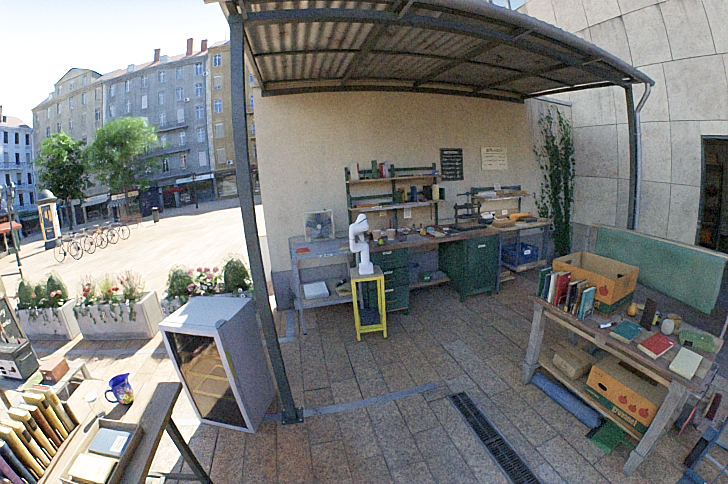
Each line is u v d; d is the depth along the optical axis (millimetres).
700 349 723
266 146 3083
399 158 3460
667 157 2384
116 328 2608
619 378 1085
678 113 2043
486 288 3307
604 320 1253
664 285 1110
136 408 865
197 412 1603
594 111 3464
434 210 3653
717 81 1326
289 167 3193
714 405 767
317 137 3192
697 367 644
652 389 904
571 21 3249
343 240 3288
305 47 2004
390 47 2115
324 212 3392
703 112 1669
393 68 2774
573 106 3864
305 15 1253
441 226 3524
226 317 1548
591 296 1306
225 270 2938
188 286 2864
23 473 299
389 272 2965
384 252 2906
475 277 3237
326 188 3339
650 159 2668
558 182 4108
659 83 2185
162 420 833
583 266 1758
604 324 1192
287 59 2248
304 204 3320
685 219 2239
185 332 1424
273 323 1585
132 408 860
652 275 1197
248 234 1440
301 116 3099
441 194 3460
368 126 3294
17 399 1179
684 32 1498
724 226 2953
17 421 391
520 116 3734
